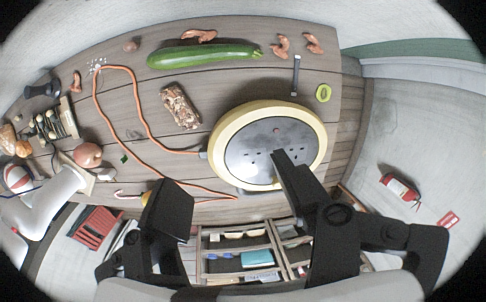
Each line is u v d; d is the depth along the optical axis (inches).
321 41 8.89
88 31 4.11
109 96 9.48
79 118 9.76
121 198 15.16
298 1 4.79
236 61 9.64
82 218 38.92
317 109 12.36
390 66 26.99
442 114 16.03
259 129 9.73
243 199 17.37
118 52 7.59
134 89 9.43
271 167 11.50
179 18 6.95
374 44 19.59
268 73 10.37
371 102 42.94
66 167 11.33
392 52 20.23
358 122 51.77
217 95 10.93
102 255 38.11
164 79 9.68
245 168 11.26
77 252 25.40
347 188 64.40
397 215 31.41
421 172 25.09
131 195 15.44
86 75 7.86
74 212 37.81
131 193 15.26
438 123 18.07
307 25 8.00
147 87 9.78
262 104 9.15
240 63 9.76
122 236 54.91
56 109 7.62
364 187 52.37
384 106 37.72
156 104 10.62
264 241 76.13
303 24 7.95
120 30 6.10
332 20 6.76
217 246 74.05
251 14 7.43
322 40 8.83
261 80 10.63
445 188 14.99
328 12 5.54
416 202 22.70
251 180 11.98
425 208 20.40
